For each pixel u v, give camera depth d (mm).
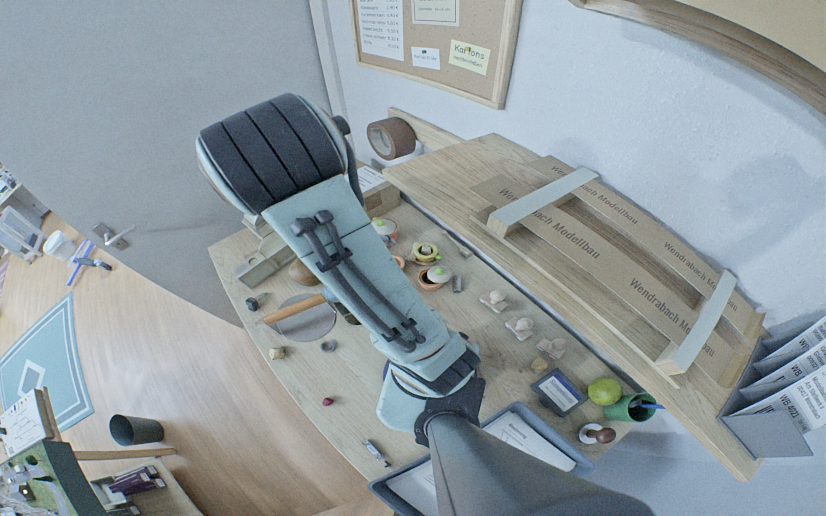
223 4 353
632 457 675
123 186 568
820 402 85
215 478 915
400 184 366
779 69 81
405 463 456
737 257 236
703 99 172
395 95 564
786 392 119
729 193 211
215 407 1180
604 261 253
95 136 411
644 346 224
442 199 343
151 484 655
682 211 275
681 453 473
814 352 119
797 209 146
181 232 823
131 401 1114
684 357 191
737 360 177
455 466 101
